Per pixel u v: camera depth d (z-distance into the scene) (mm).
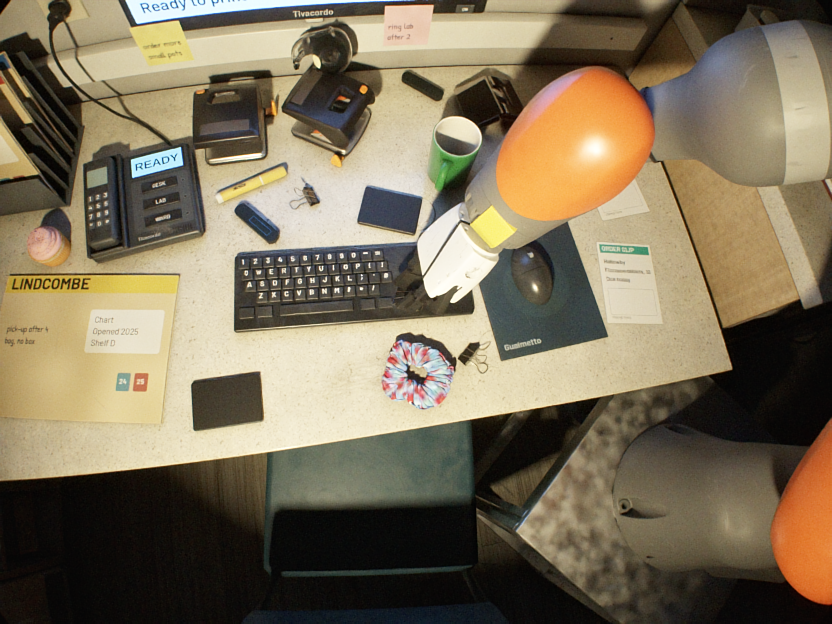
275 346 652
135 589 1141
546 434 1391
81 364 608
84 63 647
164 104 757
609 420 718
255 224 694
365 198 730
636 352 706
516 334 691
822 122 268
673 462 609
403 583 1225
